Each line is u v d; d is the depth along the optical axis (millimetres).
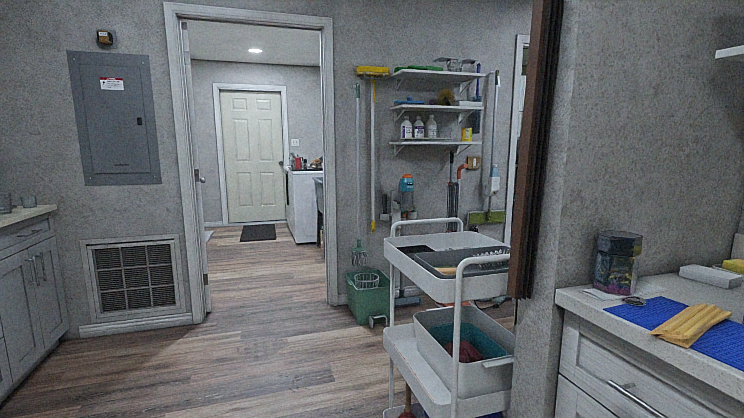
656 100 879
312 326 2617
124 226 2437
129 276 2501
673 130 911
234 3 2403
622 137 868
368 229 2939
